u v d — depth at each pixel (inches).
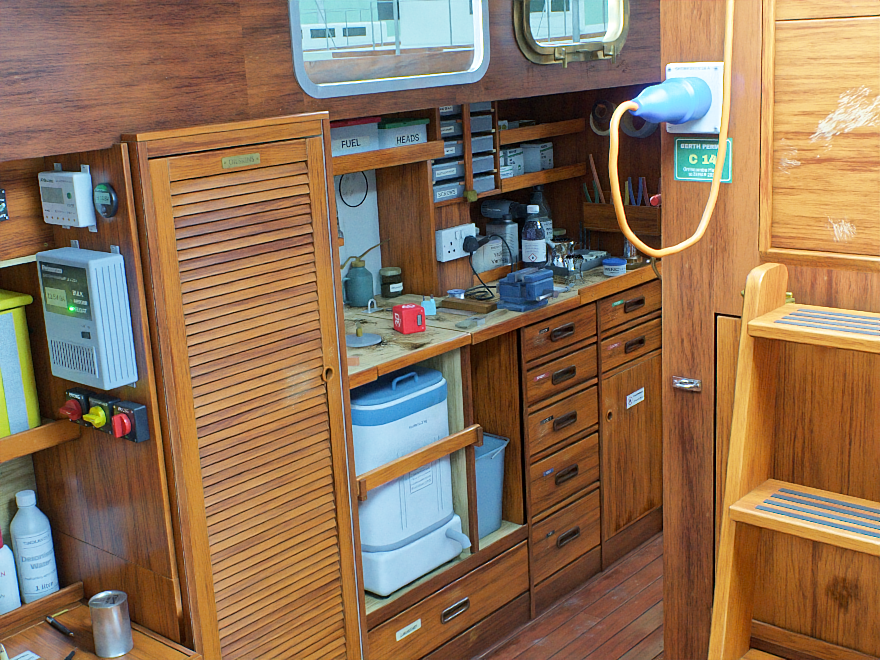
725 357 69.47
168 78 86.52
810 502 61.83
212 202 89.05
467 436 115.83
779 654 71.53
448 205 129.60
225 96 90.70
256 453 95.44
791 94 63.68
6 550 98.42
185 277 87.86
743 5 63.86
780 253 65.65
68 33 79.93
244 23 91.22
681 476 73.36
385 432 109.00
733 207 66.93
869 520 59.39
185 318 88.43
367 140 116.82
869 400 64.17
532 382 124.83
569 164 149.75
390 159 118.00
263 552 97.58
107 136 83.23
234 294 91.78
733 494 63.03
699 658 75.57
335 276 99.23
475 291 132.48
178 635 92.57
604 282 131.45
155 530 91.35
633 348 139.52
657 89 62.45
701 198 68.14
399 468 108.60
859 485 65.65
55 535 102.44
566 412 130.56
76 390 92.99
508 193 150.91
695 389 71.14
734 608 64.10
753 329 60.86
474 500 119.35
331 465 102.18
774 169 65.28
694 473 72.68
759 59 63.94
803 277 65.07
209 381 90.70
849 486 66.06
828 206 63.71
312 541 101.70
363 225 130.32
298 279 96.69
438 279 129.88
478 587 122.01
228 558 94.75
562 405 129.77
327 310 99.33
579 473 134.19
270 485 97.12
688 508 73.55
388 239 130.83
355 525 105.01
